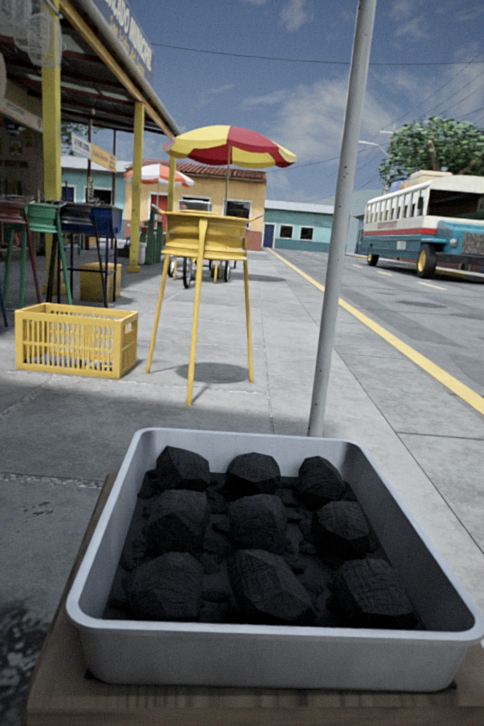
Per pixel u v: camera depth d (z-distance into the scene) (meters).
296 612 0.327
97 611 0.352
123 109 10.261
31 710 0.300
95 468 1.589
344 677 0.317
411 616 0.341
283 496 0.551
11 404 2.070
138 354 3.073
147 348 3.248
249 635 0.296
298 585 0.356
